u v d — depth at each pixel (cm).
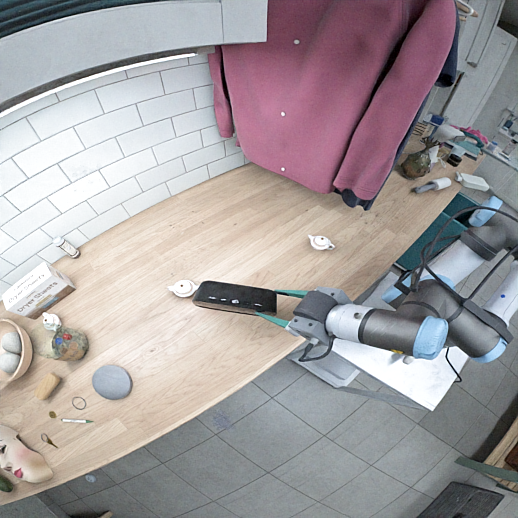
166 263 63.1
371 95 32.0
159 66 37.6
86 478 77.1
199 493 82.3
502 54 72.2
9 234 45.3
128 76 35.8
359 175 46.9
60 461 31.2
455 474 78.3
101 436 37.4
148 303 56.7
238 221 71.2
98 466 32.5
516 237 27.2
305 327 34.1
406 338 24.5
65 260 63.3
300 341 52.3
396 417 109.4
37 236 52.4
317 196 77.8
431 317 25.1
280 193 78.3
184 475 89.4
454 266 36.0
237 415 113.4
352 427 107.9
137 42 14.2
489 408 103.7
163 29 14.1
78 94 32.6
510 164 110.7
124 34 12.5
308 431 107.7
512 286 26.6
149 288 59.0
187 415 42.4
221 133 62.3
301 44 28.4
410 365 51.1
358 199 63.1
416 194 81.0
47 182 44.3
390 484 82.1
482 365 122.7
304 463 95.9
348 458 96.3
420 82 22.8
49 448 32.8
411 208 76.5
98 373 45.1
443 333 23.6
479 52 55.1
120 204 65.7
